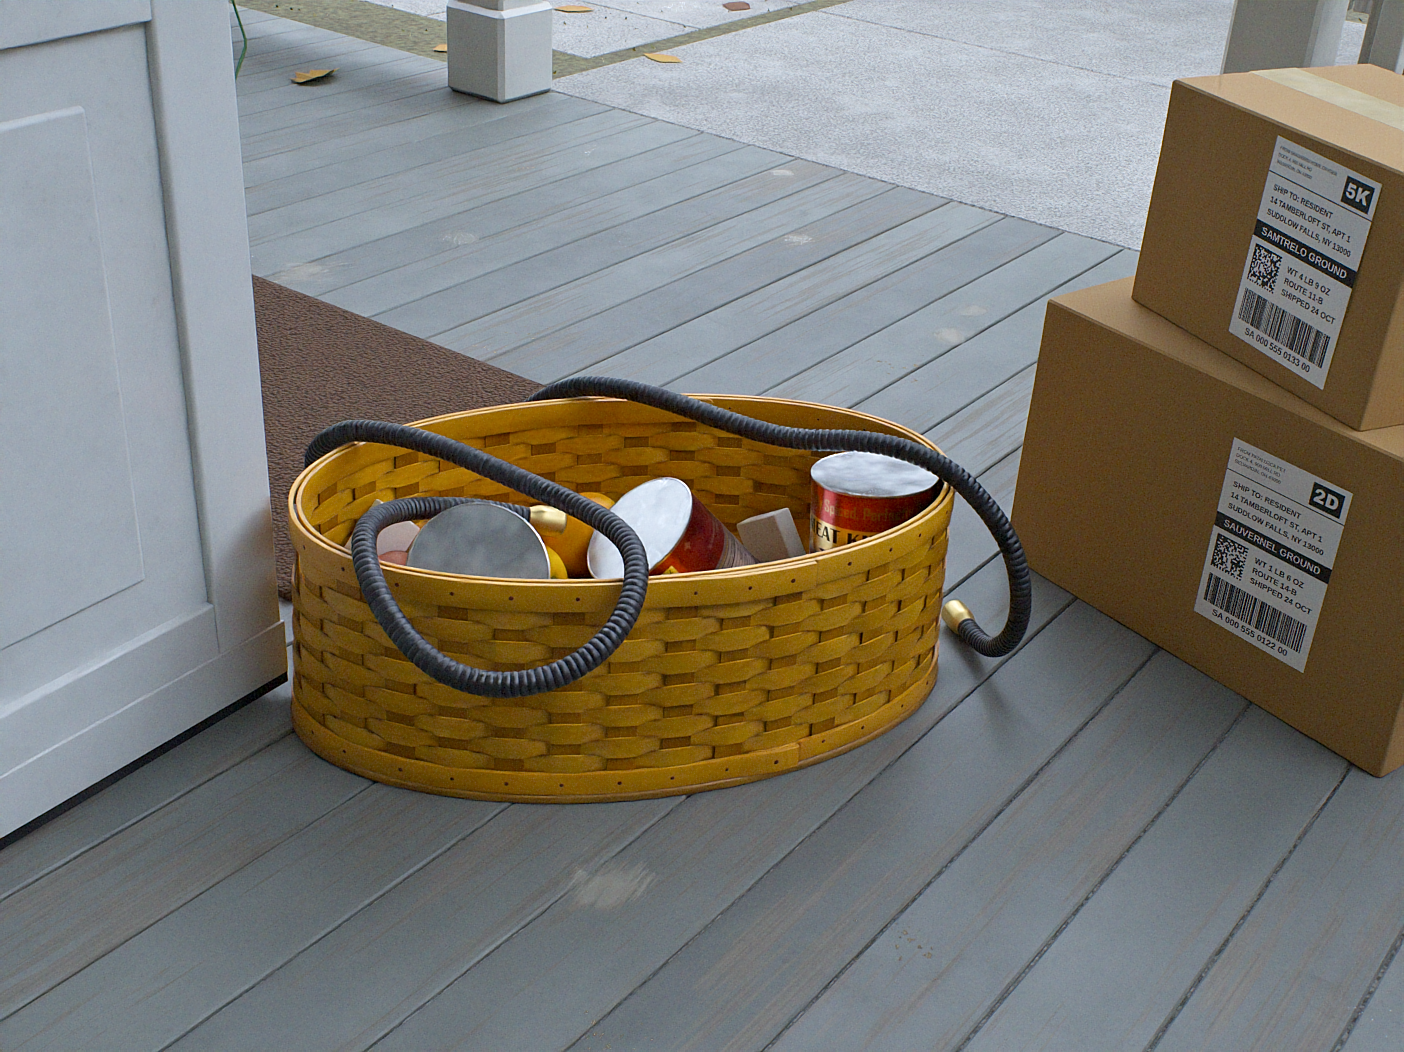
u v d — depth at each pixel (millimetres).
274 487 1496
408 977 997
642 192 2278
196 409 1083
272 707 1221
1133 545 1351
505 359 1777
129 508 1068
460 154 2384
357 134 2436
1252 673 1286
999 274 2078
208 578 1146
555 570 1220
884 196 2319
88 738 1093
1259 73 1304
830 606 1136
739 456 1340
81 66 940
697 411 1250
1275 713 1278
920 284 2035
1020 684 1299
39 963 991
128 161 986
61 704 1069
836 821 1144
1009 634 1243
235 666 1186
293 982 989
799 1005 994
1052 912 1076
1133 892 1098
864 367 1809
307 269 1969
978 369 1822
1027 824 1152
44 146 932
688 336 1858
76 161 952
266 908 1041
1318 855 1140
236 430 1117
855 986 1010
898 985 1013
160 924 1024
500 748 1121
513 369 1756
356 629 1104
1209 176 1259
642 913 1055
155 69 975
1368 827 1169
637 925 1046
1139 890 1100
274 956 1006
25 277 949
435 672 1013
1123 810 1171
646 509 1218
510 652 1083
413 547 1094
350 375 1708
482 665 1092
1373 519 1164
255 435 1133
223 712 1194
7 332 951
